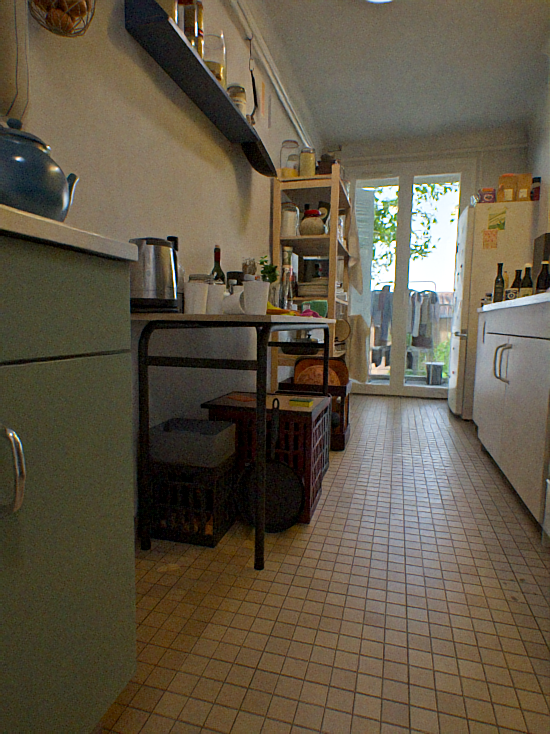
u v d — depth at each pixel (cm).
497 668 95.6
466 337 334.2
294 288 318.4
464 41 274.4
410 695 88.3
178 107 166.5
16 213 47.9
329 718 82.9
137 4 131.4
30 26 100.3
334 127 398.4
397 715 83.7
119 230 135.2
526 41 273.4
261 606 115.2
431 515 171.8
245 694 88.0
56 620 58.2
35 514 53.9
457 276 355.1
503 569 134.4
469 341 330.1
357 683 91.0
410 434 296.5
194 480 142.8
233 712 83.8
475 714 84.2
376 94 339.7
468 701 87.1
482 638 104.7
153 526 149.1
